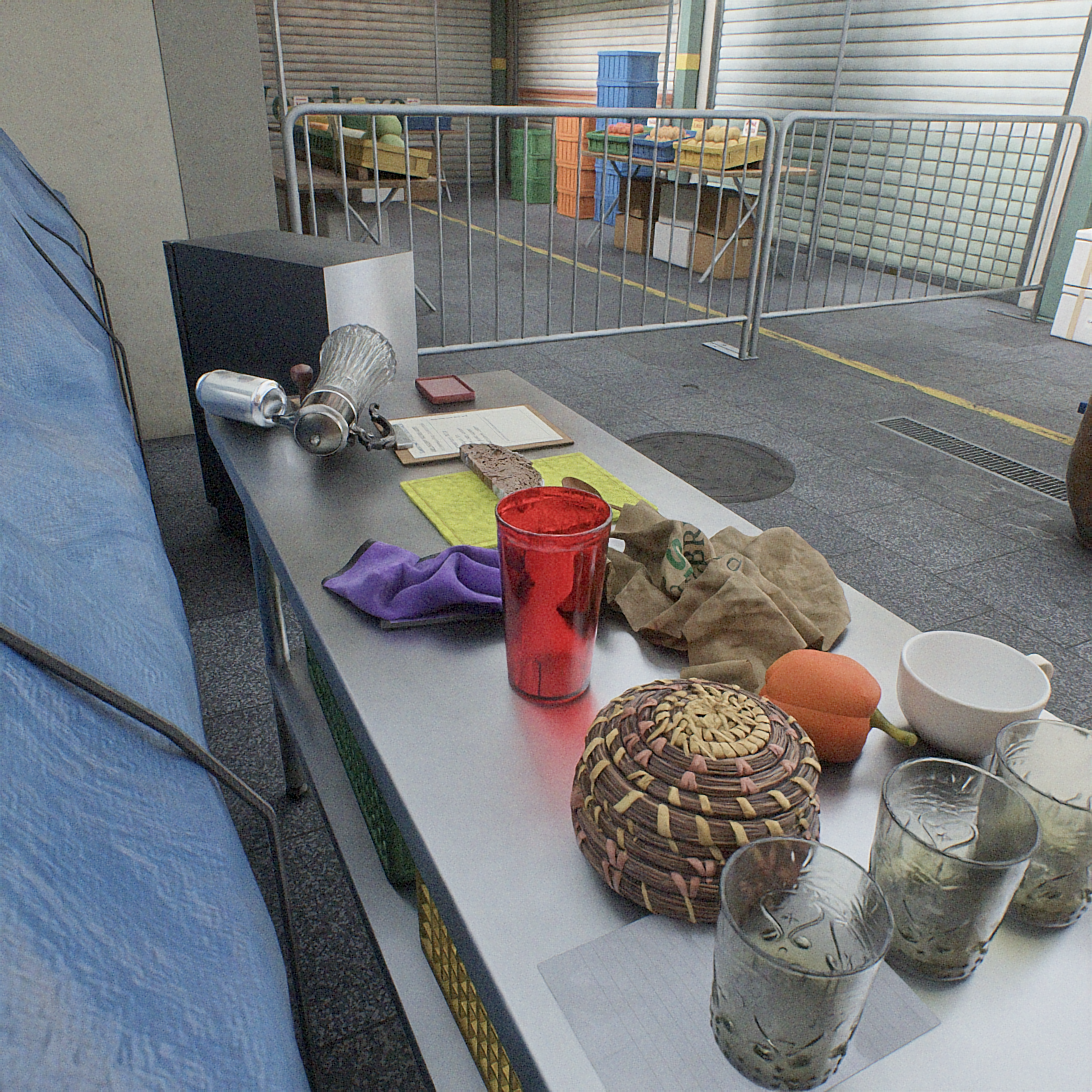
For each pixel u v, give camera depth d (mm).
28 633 446
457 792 612
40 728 395
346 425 1119
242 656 2021
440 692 712
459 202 9704
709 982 486
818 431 3459
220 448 1211
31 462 747
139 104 2758
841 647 785
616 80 7884
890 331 4947
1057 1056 455
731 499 2855
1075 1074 447
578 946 505
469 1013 874
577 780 558
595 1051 450
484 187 11153
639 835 500
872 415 3648
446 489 1056
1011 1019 472
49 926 301
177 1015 327
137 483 838
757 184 7584
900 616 2250
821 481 3016
